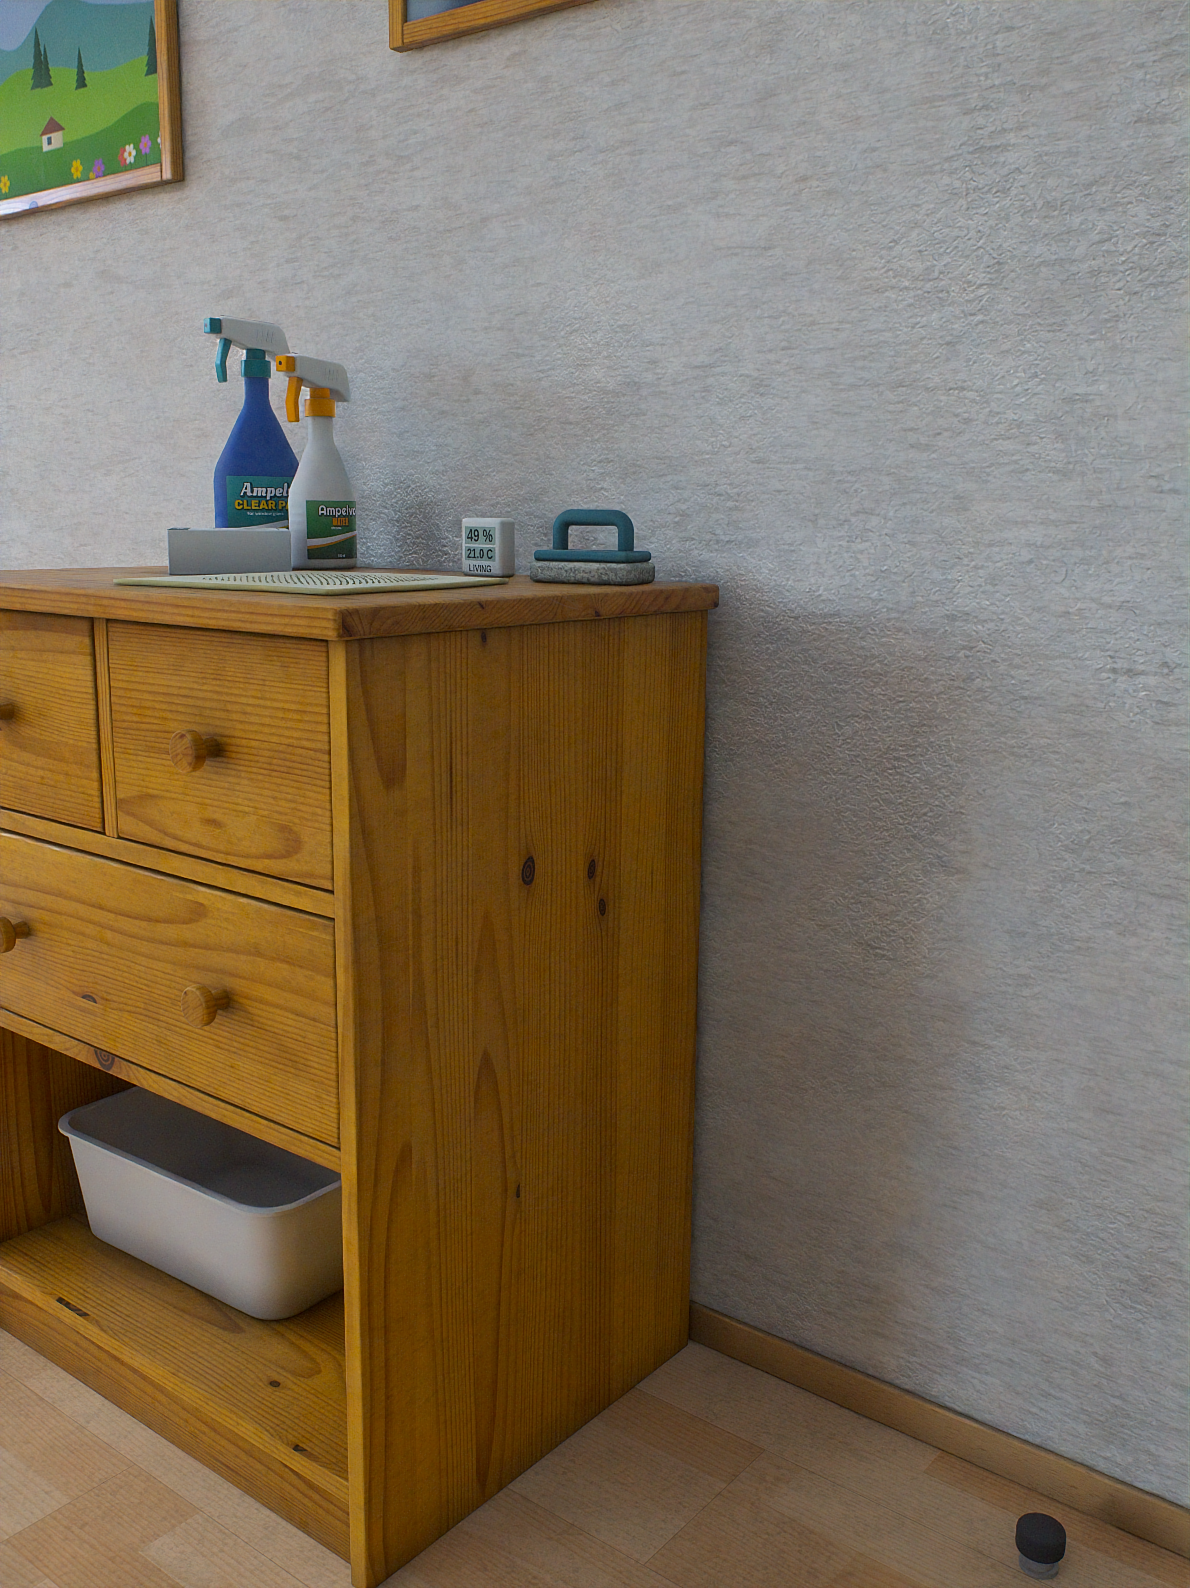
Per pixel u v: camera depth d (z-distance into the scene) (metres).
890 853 1.297
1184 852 1.133
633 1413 1.394
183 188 1.778
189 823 1.158
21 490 2.106
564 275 1.432
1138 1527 1.230
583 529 1.463
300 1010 1.102
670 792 1.349
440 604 1.058
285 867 1.088
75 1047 1.324
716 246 1.318
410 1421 1.171
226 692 1.103
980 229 1.163
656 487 1.399
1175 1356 1.198
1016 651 1.196
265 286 1.710
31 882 1.326
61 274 1.966
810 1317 1.427
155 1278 1.461
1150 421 1.102
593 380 1.428
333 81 1.592
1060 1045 1.222
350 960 1.053
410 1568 1.187
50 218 1.963
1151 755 1.139
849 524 1.275
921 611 1.244
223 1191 1.642
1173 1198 1.179
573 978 1.267
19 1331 1.499
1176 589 1.108
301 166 1.643
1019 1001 1.239
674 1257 1.463
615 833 1.289
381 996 1.081
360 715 1.027
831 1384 1.411
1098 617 1.149
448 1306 1.190
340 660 1.013
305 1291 1.394
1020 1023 1.242
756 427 1.320
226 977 1.156
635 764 1.299
